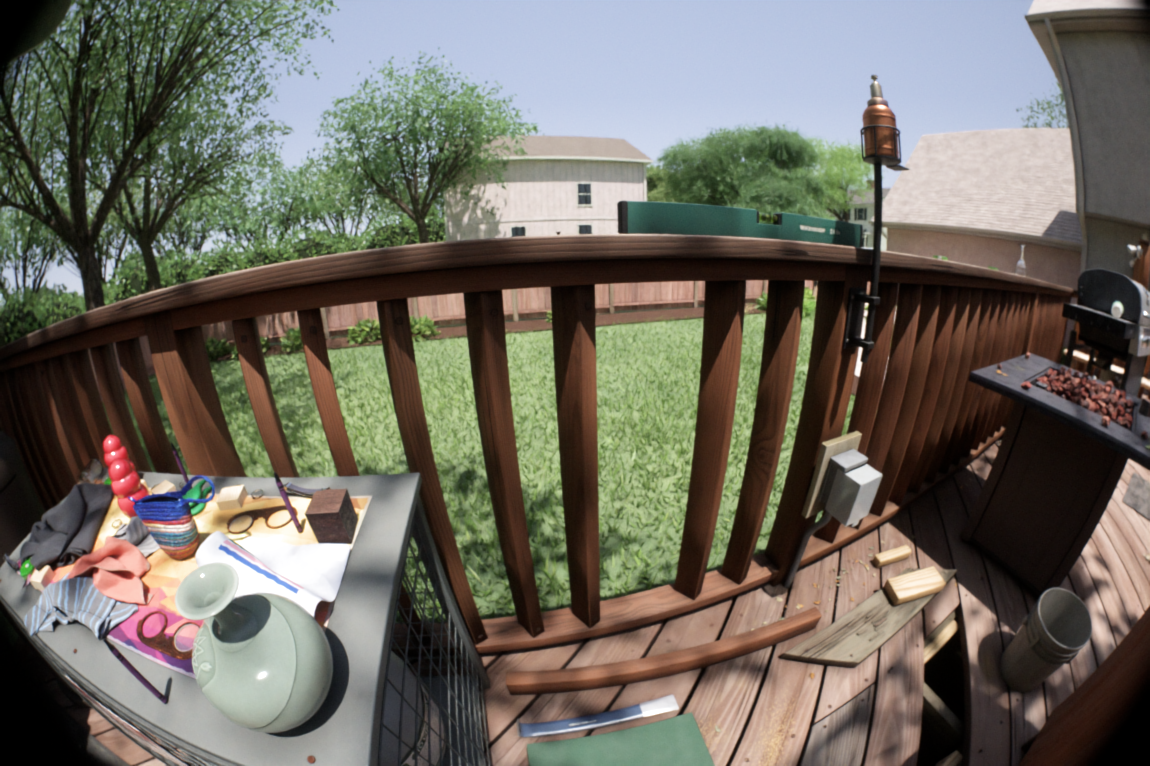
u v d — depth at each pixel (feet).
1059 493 1.706
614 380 14.643
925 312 2.874
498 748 1.728
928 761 1.401
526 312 25.855
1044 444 2.010
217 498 1.182
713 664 2.408
